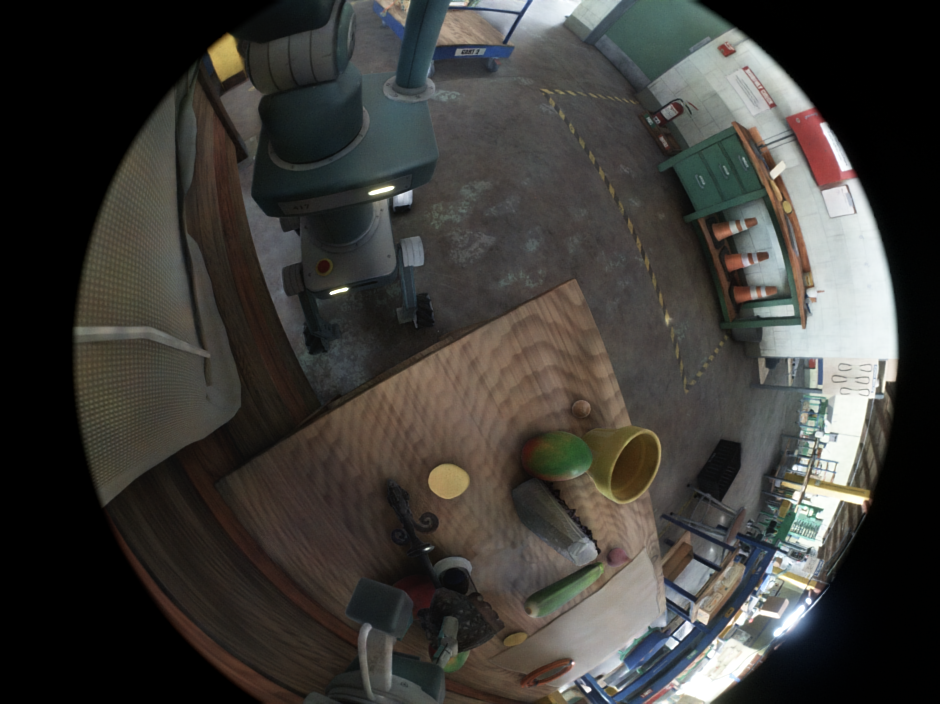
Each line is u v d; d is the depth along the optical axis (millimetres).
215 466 256
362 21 902
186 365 111
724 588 901
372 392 308
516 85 1302
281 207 306
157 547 82
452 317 1208
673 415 1700
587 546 243
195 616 68
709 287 1884
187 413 113
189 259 147
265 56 91
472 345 344
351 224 551
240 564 189
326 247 624
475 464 347
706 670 2477
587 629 440
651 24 926
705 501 1759
